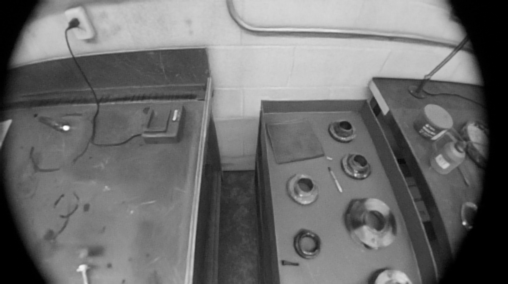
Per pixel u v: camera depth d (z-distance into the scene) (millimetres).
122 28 712
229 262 1242
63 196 577
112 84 883
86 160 653
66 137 708
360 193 662
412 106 816
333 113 867
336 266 539
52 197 574
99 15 666
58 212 548
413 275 509
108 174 625
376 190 667
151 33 736
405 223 596
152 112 704
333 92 989
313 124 832
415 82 910
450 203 567
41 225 521
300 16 703
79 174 623
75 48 757
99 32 715
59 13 637
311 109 857
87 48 762
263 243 835
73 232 518
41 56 764
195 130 725
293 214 626
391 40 765
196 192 582
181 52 778
